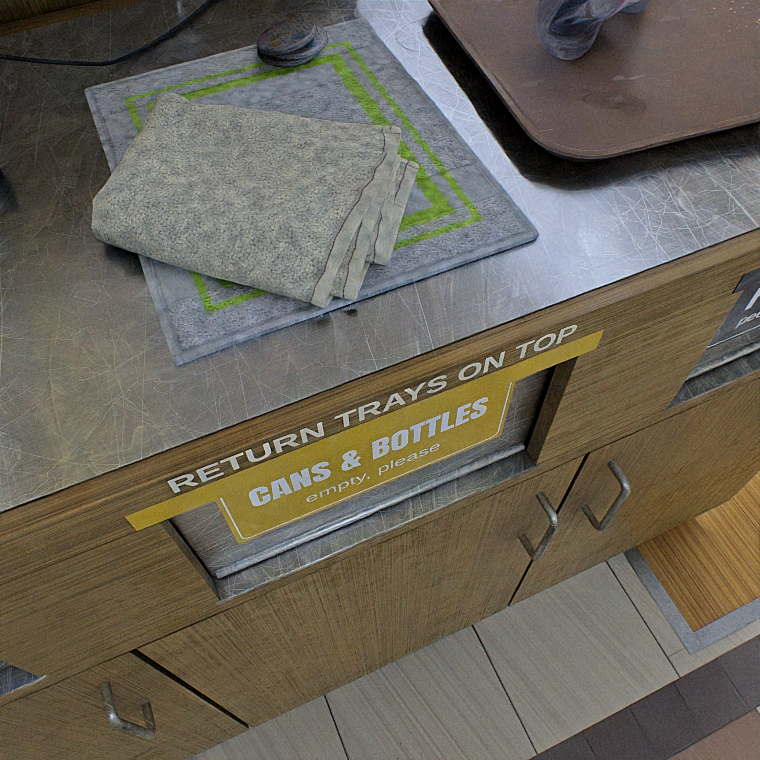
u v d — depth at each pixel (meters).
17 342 0.454
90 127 0.583
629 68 0.612
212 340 0.447
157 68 0.631
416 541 0.711
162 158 0.496
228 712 0.996
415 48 0.641
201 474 0.414
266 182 0.484
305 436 0.431
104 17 0.684
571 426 0.636
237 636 0.712
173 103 0.520
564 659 1.274
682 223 0.505
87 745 0.802
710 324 0.584
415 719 1.222
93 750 0.831
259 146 0.505
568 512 0.881
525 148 0.556
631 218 0.509
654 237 0.498
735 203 0.517
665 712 1.220
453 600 1.003
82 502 0.390
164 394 0.429
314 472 0.540
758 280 0.550
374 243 0.466
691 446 0.882
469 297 0.469
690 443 0.868
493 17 0.663
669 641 1.288
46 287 0.481
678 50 0.627
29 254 0.500
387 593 0.822
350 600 0.780
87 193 0.536
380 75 0.610
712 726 1.205
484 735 1.206
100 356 0.446
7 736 0.661
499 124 0.574
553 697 1.238
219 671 0.786
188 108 0.520
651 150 0.553
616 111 0.577
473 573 0.924
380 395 0.431
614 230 0.502
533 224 0.507
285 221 0.460
